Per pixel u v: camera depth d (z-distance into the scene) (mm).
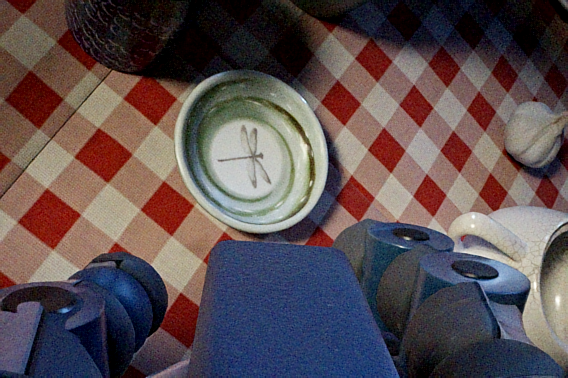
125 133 316
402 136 400
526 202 457
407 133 402
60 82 299
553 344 360
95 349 113
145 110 320
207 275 51
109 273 134
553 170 471
